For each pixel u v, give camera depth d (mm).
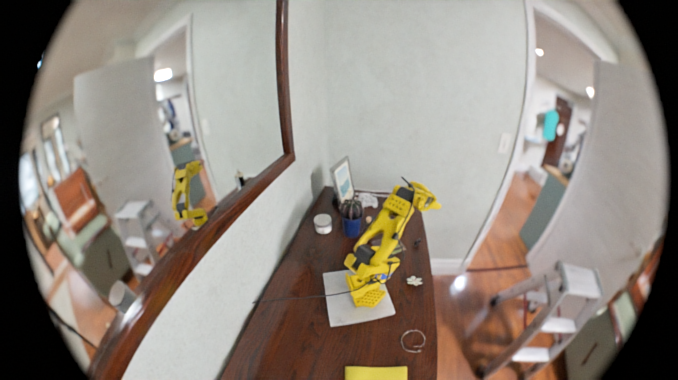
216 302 283
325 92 885
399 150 962
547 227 1047
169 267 178
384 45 729
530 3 342
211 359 213
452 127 840
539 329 355
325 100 902
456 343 791
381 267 346
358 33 722
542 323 354
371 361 287
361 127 947
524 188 2487
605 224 347
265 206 490
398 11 629
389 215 357
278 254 573
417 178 1013
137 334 76
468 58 658
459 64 686
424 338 323
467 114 789
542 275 555
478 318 911
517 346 417
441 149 907
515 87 640
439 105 807
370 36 720
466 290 1155
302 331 354
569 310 431
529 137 2478
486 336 760
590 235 483
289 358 286
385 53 747
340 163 748
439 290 1206
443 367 660
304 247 609
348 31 725
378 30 698
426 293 441
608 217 327
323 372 262
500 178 889
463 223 1086
